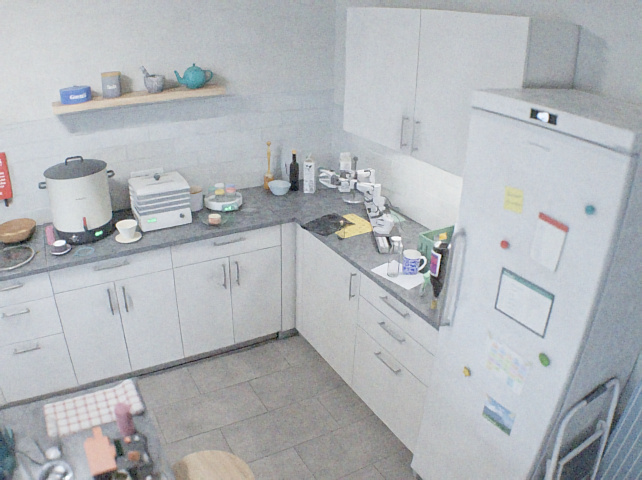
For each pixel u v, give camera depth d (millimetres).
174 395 2870
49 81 2569
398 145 2429
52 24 2449
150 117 2943
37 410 1483
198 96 2828
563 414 1548
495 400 1731
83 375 2736
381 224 2712
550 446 1622
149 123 2955
